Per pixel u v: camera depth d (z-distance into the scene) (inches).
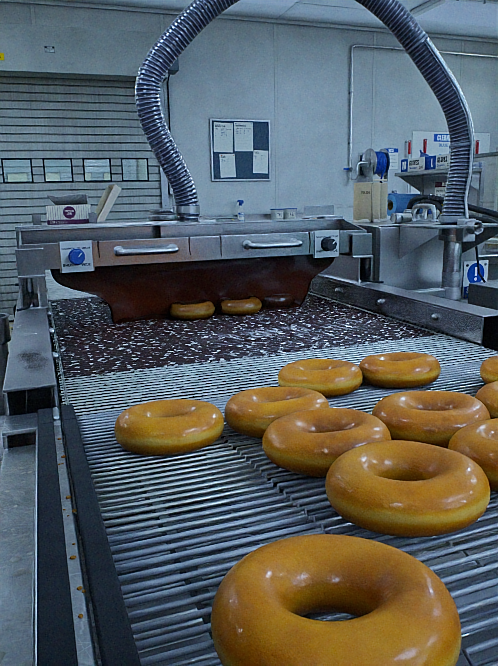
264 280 47.71
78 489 14.40
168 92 232.68
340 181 266.32
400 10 43.64
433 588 7.97
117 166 230.66
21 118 215.43
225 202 250.19
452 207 47.40
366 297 46.97
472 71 278.17
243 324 42.68
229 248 44.83
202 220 90.44
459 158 46.73
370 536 12.03
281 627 7.26
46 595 9.81
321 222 51.56
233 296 47.31
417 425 16.36
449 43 271.10
